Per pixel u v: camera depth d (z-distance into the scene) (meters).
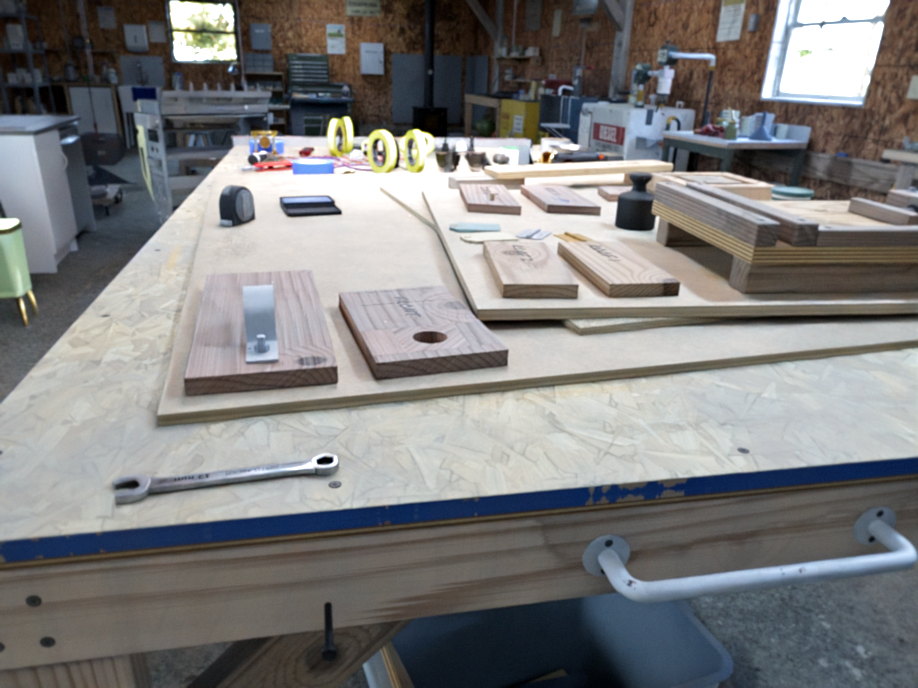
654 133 5.416
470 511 0.518
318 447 0.573
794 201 1.160
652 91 6.270
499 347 0.709
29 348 3.145
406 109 11.535
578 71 6.244
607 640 1.415
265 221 1.322
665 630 1.241
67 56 9.986
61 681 0.512
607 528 0.559
